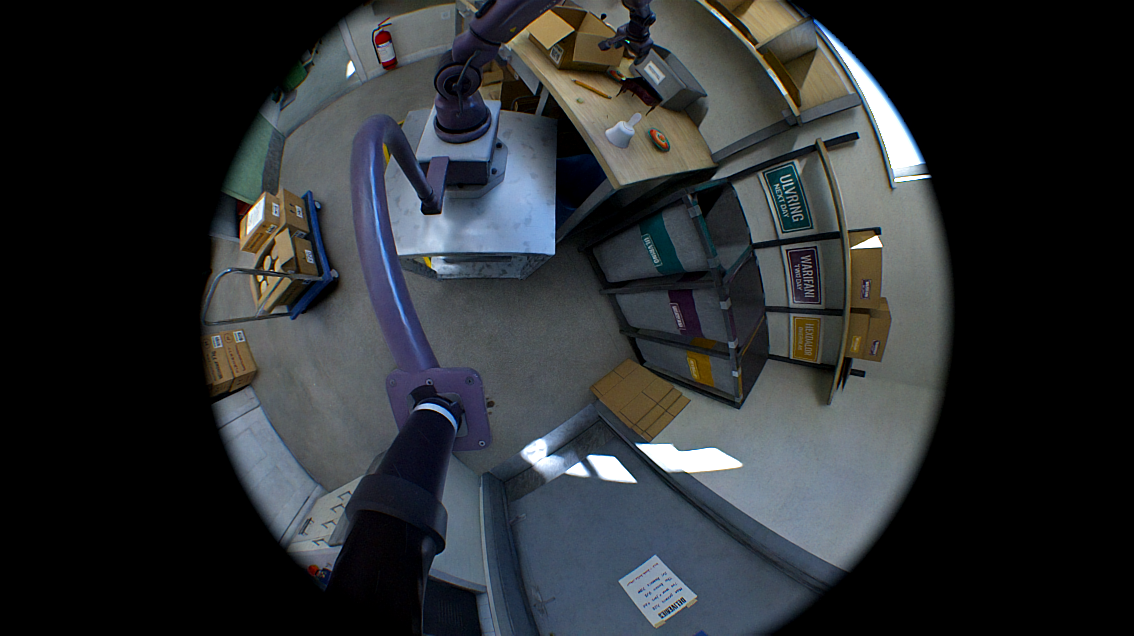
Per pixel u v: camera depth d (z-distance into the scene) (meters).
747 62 0.224
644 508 0.706
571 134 0.841
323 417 0.670
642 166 0.476
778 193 0.491
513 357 1.250
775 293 0.739
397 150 0.136
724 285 0.644
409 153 0.155
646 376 1.336
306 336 0.640
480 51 0.123
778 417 0.602
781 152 0.391
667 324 1.040
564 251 1.338
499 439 1.228
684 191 0.523
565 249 1.340
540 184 0.539
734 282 0.895
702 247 0.618
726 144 0.561
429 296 1.034
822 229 0.405
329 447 0.656
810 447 0.381
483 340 1.175
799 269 0.560
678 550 0.432
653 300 1.039
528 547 0.664
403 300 0.093
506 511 0.934
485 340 1.179
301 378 0.598
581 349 1.425
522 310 1.258
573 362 1.408
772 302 0.774
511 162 0.499
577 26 0.282
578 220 0.787
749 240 0.700
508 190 0.506
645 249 0.881
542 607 0.303
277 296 0.327
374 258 0.079
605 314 1.482
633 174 0.465
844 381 0.372
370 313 0.878
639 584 0.345
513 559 0.576
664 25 0.278
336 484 0.612
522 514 0.903
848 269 0.269
